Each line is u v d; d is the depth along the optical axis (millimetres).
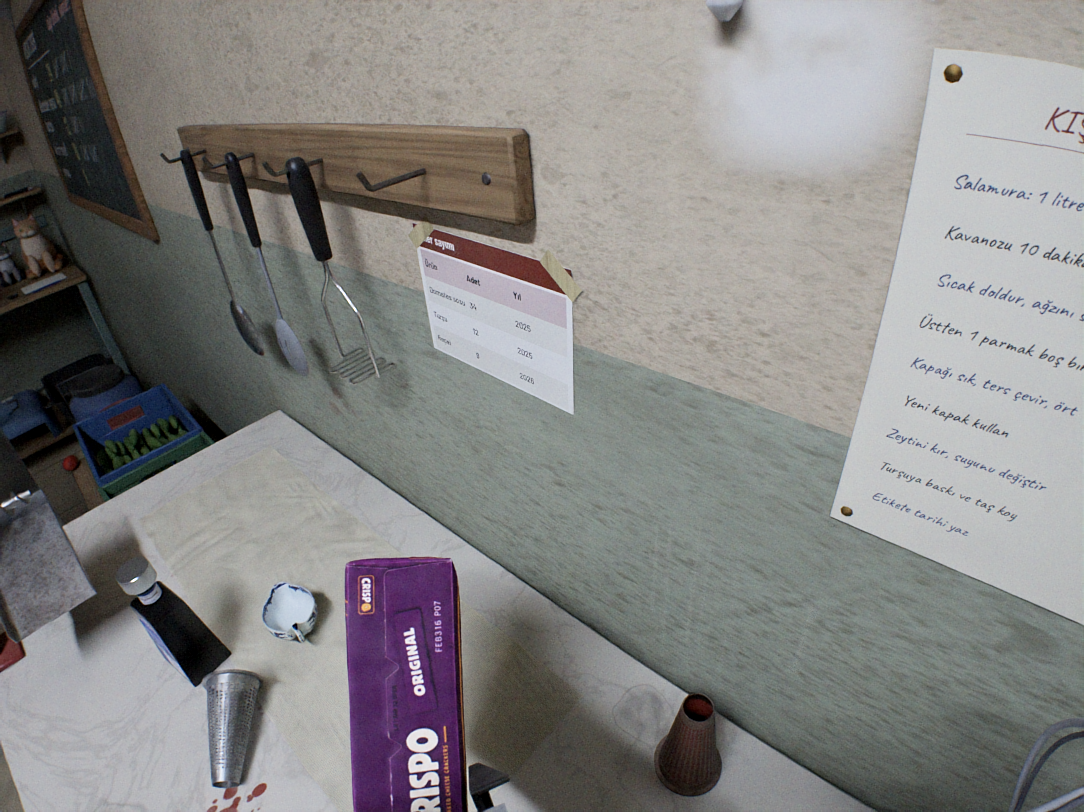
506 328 562
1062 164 226
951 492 334
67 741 618
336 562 845
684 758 526
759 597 498
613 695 645
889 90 264
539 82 403
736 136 329
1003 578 332
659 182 378
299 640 702
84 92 1239
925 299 297
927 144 262
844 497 390
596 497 594
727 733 595
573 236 451
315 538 890
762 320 375
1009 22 215
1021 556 319
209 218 851
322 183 629
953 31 233
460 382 671
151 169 1129
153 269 1511
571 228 448
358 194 589
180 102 866
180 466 1075
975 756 407
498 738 613
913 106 261
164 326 1750
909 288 301
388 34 481
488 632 727
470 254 546
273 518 934
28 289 2439
